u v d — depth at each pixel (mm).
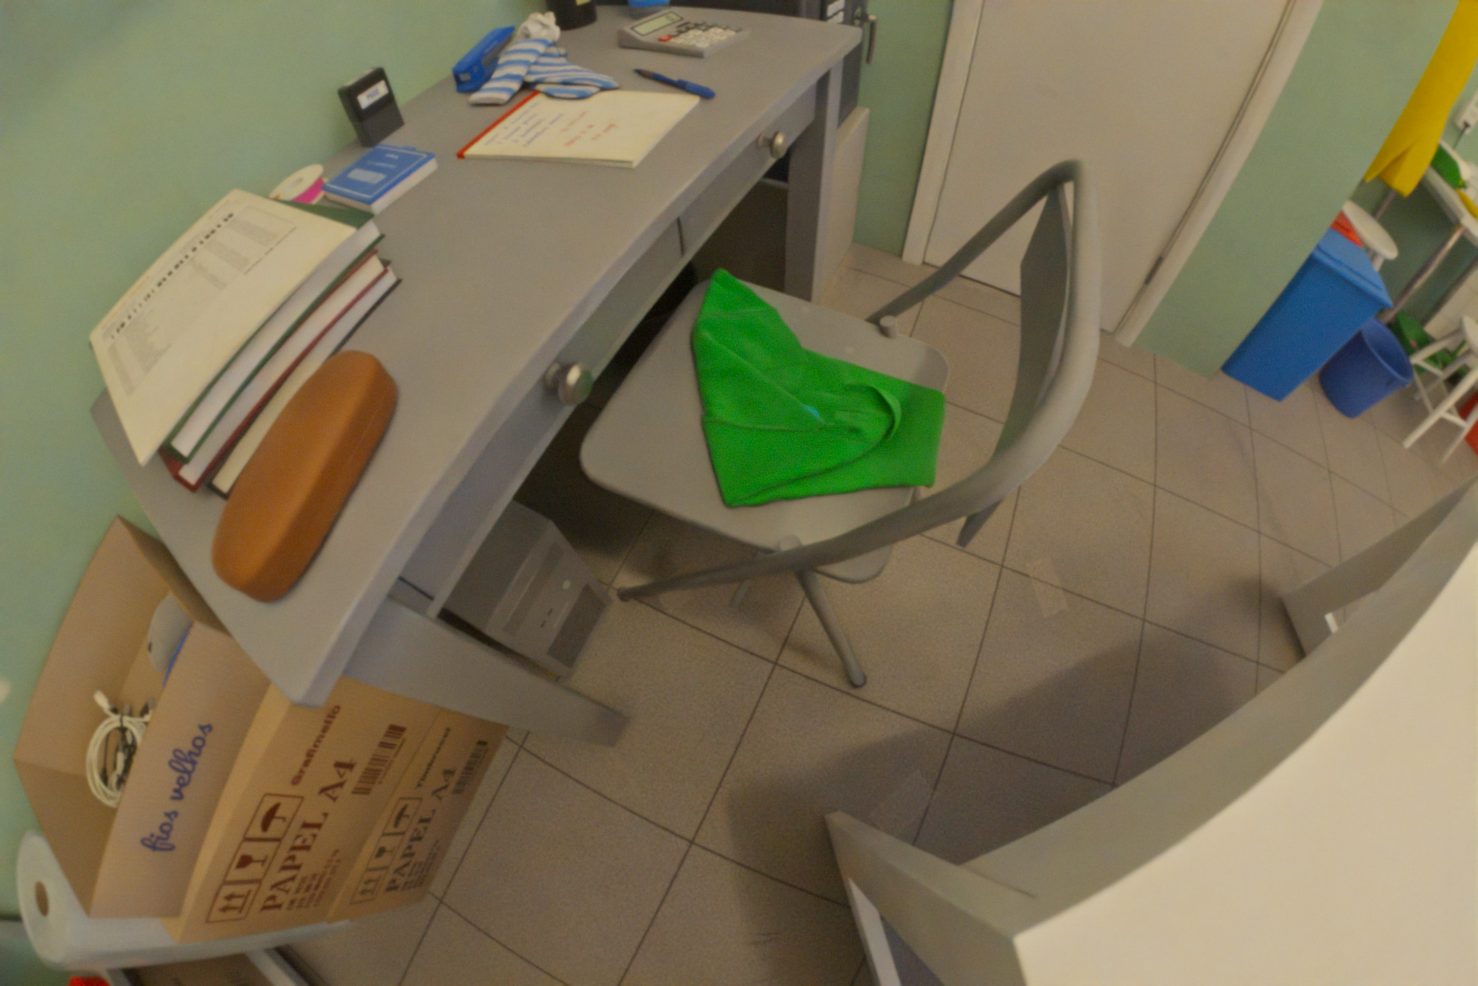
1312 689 256
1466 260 1116
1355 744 181
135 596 388
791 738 884
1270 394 1267
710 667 948
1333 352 1042
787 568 527
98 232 283
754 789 839
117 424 310
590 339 451
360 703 493
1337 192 743
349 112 469
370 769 527
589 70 550
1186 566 1025
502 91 531
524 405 399
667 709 908
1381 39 460
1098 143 994
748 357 698
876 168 1315
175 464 237
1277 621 942
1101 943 155
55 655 276
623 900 734
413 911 684
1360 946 119
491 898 716
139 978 264
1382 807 158
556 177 439
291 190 441
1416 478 1129
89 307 300
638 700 915
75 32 163
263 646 228
